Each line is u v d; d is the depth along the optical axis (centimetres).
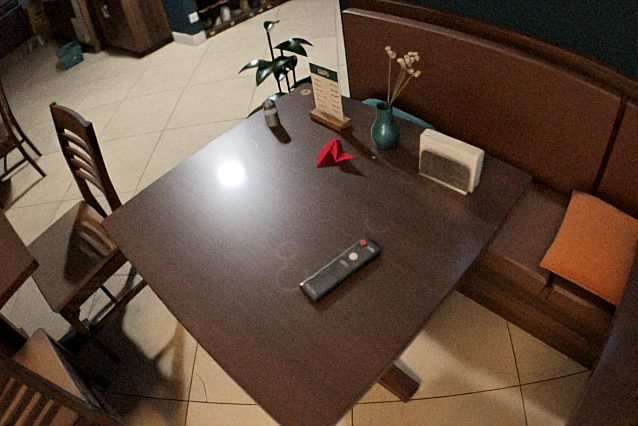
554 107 106.8
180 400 139.2
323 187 96.1
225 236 90.0
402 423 124.1
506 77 113.2
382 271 78.3
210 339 73.0
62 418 90.6
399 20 129.6
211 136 251.1
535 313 120.7
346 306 74.2
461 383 130.1
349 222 87.8
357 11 139.9
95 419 92.9
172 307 78.9
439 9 122.3
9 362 61.7
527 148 124.0
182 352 153.1
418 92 143.7
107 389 143.7
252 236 88.9
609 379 54.4
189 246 89.4
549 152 118.1
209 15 403.8
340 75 281.6
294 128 114.0
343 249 83.2
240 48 343.2
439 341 142.5
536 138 118.8
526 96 112.1
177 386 143.1
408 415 125.7
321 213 90.7
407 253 80.3
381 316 71.8
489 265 117.1
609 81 91.2
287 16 385.7
